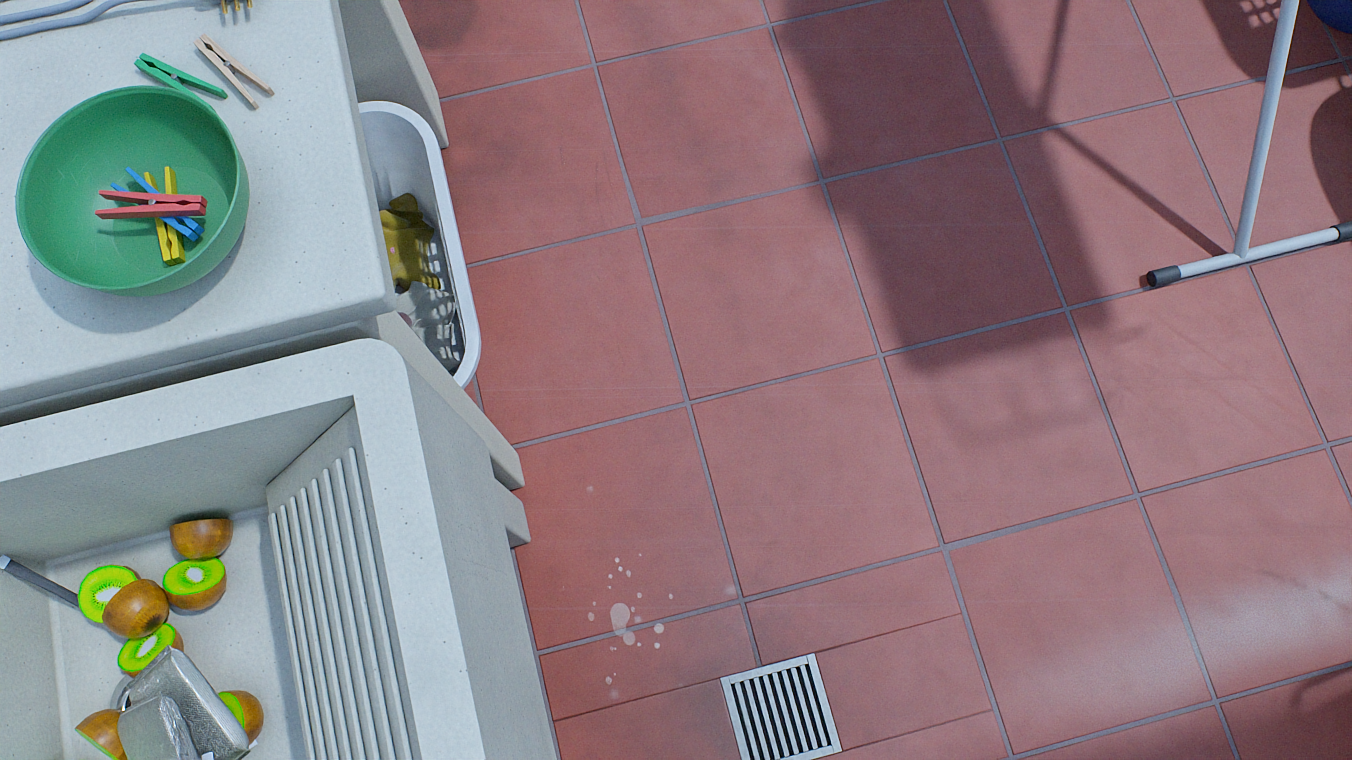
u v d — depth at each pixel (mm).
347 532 698
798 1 1760
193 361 704
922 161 1675
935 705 1448
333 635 742
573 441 1559
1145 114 1693
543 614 1491
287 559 804
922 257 1630
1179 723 1436
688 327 1605
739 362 1588
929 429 1555
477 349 1339
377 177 1577
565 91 1720
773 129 1695
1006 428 1554
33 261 681
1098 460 1538
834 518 1521
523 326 1609
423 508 652
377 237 694
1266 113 1452
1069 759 1425
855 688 1456
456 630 632
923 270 1624
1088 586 1489
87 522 829
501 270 1635
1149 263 1622
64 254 648
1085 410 1559
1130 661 1459
